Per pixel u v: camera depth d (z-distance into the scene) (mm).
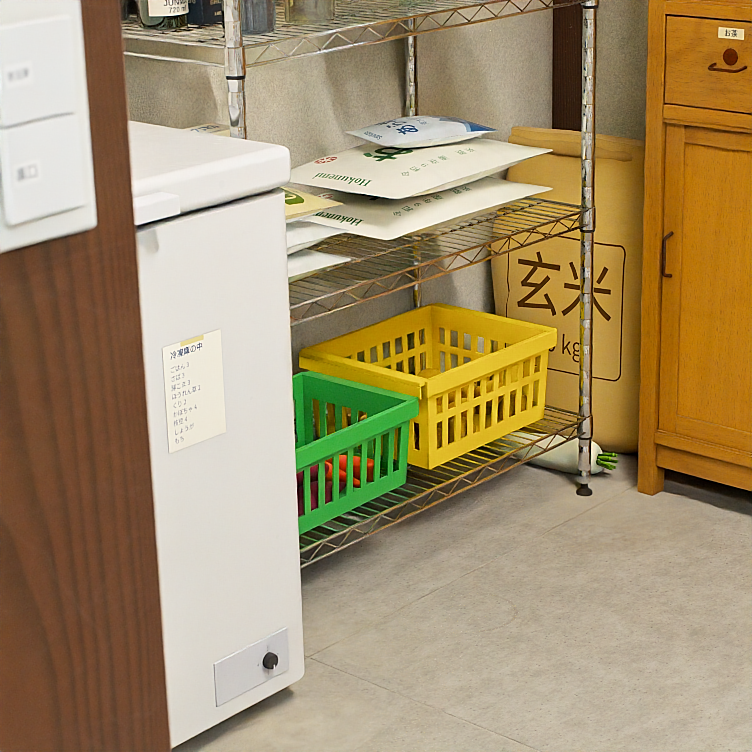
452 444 3287
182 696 2590
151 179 2360
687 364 3412
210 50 3201
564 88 3942
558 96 3958
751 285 3276
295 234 2889
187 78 3174
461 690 2822
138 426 973
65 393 931
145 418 976
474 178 3217
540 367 3439
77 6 880
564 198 3693
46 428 926
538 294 3721
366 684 2847
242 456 2585
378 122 3566
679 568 3217
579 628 3009
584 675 2857
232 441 2564
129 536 984
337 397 3252
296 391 3289
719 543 3313
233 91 2638
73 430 940
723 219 3279
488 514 3464
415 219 3122
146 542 994
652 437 3489
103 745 1000
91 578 969
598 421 3721
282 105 3360
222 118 3255
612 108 3879
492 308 3959
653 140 3316
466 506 3503
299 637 2757
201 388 2496
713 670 2862
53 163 881
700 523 3400
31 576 938
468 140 3314
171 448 2476
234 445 2569
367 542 3356
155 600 1008
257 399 2585
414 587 3171
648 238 3378
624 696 2792
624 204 3608
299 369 3536
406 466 3185
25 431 916
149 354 2414
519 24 3836
